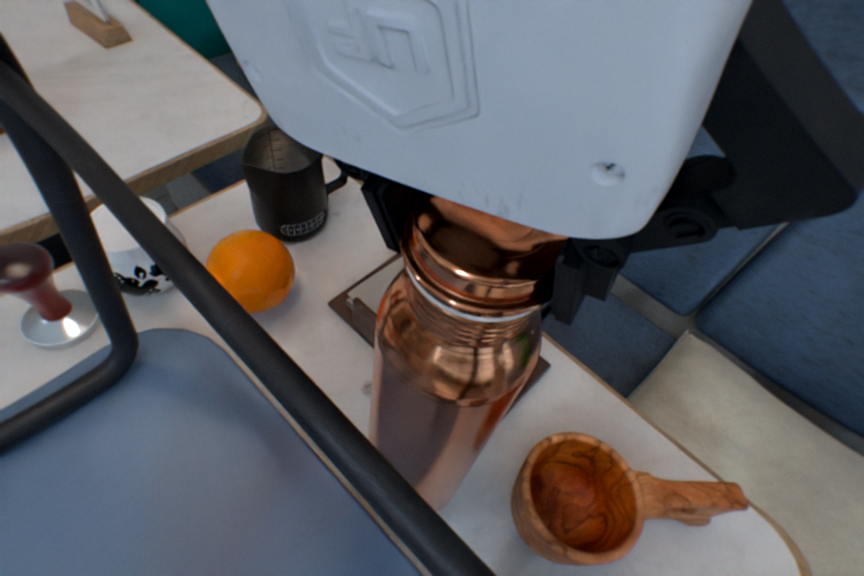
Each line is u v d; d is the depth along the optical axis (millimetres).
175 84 663
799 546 558
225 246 411
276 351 157
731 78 80
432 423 218
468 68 78
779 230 686
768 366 766
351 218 548
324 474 371
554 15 63
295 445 382
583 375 457
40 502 345
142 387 398
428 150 100
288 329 456
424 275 162
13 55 241
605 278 143
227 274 403
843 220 619
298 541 343
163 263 175
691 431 628
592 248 126
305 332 456
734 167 93
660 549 374
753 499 580
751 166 91
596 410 437
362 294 463
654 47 61
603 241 120
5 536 335
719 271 751
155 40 722
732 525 390
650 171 79
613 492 361
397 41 82
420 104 92
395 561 341
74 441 368
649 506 330
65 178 278
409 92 90
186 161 588
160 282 436
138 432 376
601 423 430
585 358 793
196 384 404
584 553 312
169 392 397
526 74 73
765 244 706
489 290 152
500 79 76
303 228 503
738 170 93
